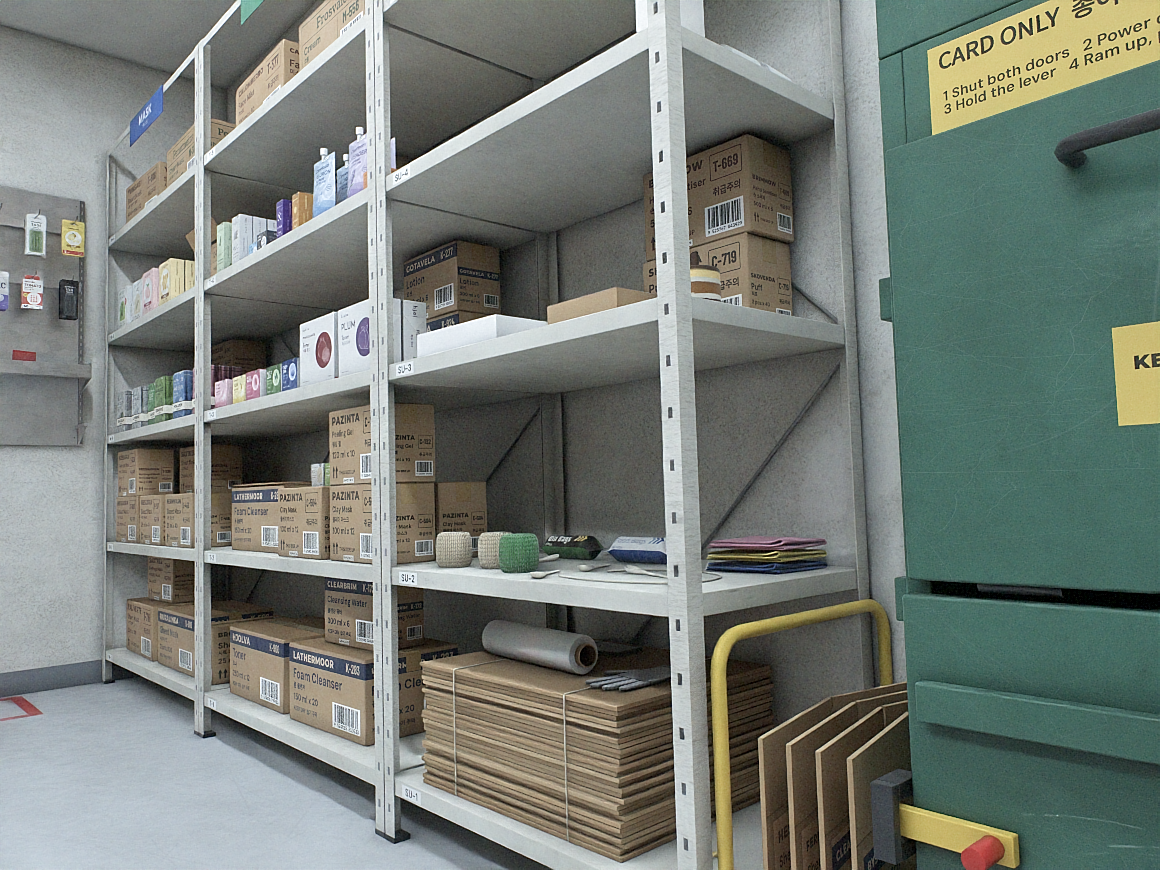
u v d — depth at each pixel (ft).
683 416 4.042
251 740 8.444
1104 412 2.623
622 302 4.654
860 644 4.941
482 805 5.284
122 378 11.845
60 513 11.241
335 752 6.514
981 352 2.900
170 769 7.600
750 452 5.738
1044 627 2.734
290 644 7.561
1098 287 2.643
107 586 11.494
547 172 5.857
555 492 7.118
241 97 8.812
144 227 10.906
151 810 6.598
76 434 11.365
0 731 9.060
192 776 7.388
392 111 7.825
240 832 6.109
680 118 4.177
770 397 5.630
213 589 12.456
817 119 5.132
